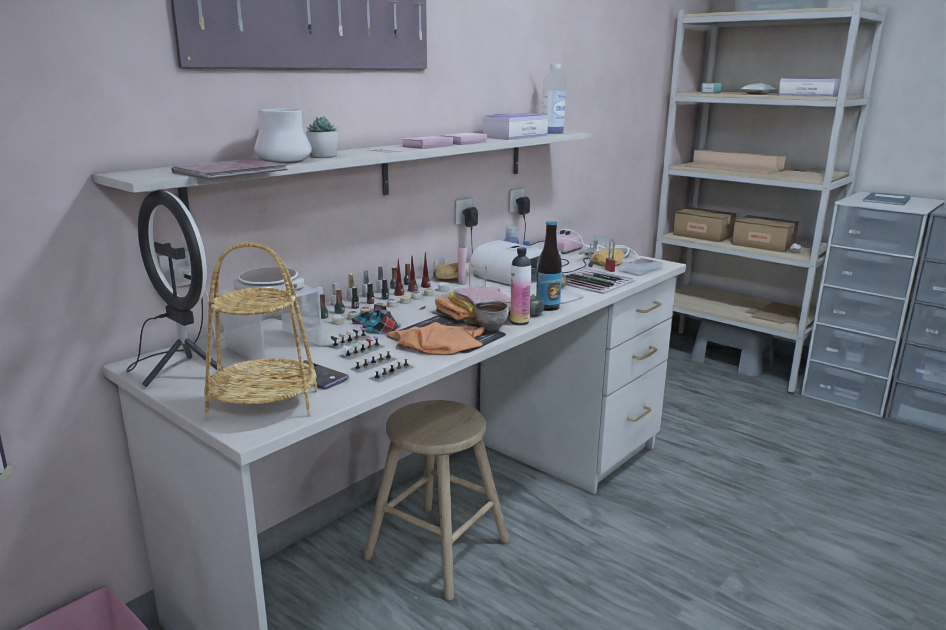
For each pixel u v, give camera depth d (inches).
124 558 71.47
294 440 54.04
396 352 68.74
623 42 118.46
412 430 79.44
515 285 74.78
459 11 88.96
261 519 83.55
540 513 94.49
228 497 55.62
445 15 87.36
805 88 118.49
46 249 59.69
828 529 91.58
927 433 116.05
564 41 106.39
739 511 95.20
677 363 143.08
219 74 67.52
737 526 92.06
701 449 110.70
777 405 125.41
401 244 90.54
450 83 90.61
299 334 73.21
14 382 60.16
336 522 92.34
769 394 129.65
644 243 140.34
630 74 122.35
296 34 72.06
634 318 94.18
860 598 79.63
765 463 106.87
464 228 98.96
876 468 105.72
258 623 57.73
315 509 89.72
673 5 127.98
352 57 77.80
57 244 60.24
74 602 67.26
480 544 88.25
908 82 119.88
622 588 80.93
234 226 72.31
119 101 61.37
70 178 59.84
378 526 83.86
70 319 62.40
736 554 86.74
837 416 121.56
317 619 76.08
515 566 84.39
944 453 110.00
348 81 78.78
